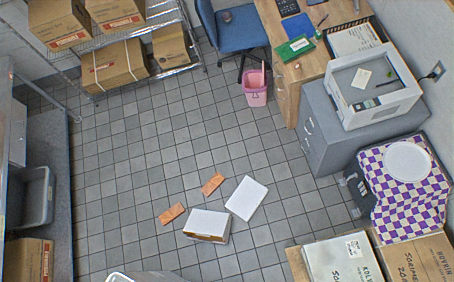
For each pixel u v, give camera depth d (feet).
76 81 10.459
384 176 5.734
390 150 5.866
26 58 9.280
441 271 5.268
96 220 8.396
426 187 5.533
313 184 7.746
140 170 8.747
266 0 7.112
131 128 9.345
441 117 5.385
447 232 6.237
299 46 6.354
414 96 4.972
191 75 9.711
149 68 10.118
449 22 4.586
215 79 9.493
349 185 7.389
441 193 5.553
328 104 5.955
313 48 6.329
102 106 9.858
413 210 5.680
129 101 9.747
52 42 7.515
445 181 5.517
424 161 5.680
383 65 5.386
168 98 9.529
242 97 9.079
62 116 9.018
